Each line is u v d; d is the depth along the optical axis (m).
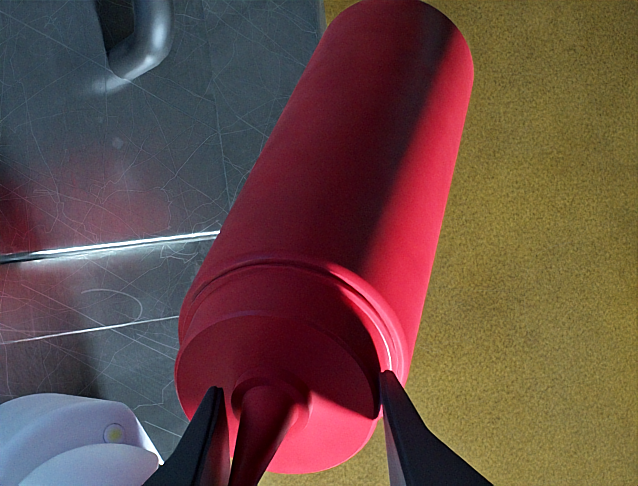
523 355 1.744
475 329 1.706
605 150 1.847
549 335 1.769
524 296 1.752
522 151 1.770
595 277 1.819
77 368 0.510
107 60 0.491
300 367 0.244
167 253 0.533
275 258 0.250
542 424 1.751
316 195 0.269
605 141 1.848
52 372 0.505
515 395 1.731
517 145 1.766
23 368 0.499
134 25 0.460
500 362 1.723
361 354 0.242
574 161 1.816
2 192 0.466
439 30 0.364
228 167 0.551
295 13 0.573
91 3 0.489
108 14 0.493
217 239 0.274
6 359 0.496
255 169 0.299
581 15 1.844
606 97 1.856
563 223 1.797
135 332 0.524
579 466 1.778
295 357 0.243
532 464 1.737
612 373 1.821
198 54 0.511
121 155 0.491
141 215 0.493
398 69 0.331
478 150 1.732
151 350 0.527
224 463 0.236
